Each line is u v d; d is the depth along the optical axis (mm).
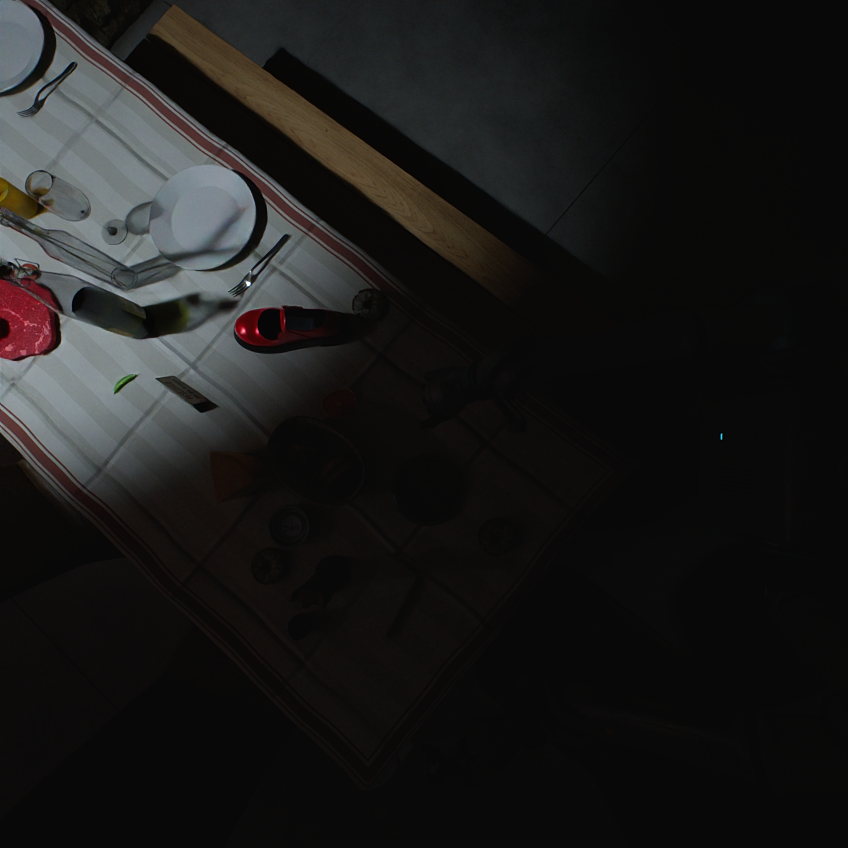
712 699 967
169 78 1370
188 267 951
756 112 1692
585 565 1568
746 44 1660
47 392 968
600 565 1565
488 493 882
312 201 1295
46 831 845
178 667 1184
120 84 1030
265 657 878
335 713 859
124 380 951
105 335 973
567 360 529
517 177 1732
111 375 962
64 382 968
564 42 1775
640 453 1443
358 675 864
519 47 1787
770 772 425
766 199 1656
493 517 876
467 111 1774
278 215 972
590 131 1730
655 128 1713
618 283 1662
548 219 1706
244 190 964
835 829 713
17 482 1226
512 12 1804
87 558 1197
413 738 1549
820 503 607
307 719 858
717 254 1648
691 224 1666
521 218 1714
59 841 844
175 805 973
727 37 1731
